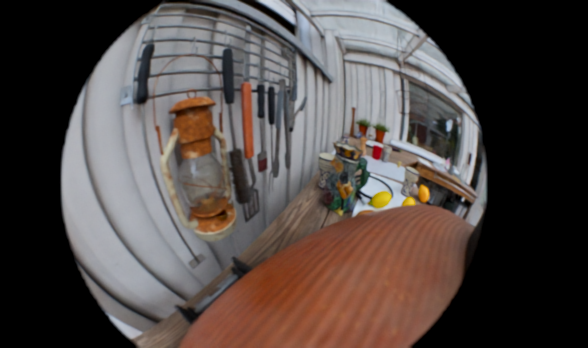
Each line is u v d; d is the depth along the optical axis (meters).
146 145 0.156
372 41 0.647
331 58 0.981
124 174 0.175
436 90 0.569
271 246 0.296
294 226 0.351
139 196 0.218
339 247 0.068
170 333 0.074
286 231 0.337
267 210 0.723
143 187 0.212
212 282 0.206
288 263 0.080
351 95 1.640
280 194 0.850
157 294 0.226
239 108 0.394
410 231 0.051
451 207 0.759
